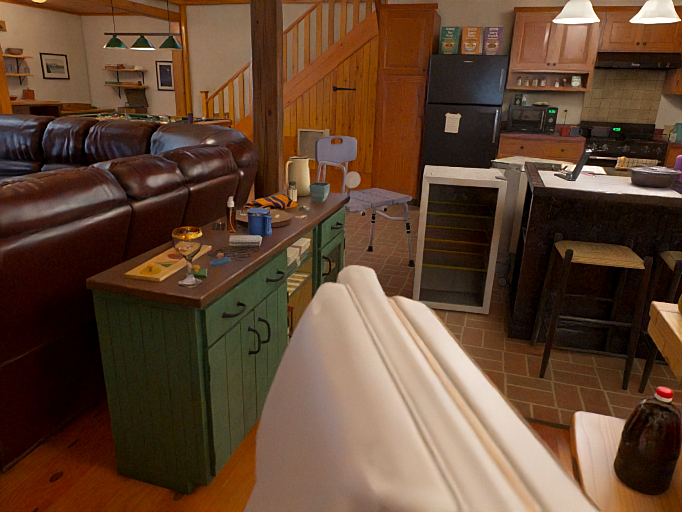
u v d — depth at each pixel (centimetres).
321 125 816.4
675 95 533.5
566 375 249.1
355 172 819.7
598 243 245.3
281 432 49.6
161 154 225.9
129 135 368.9
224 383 163.3
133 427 166.4
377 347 48.1
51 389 182.3
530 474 41.7
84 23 995.4
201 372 151.9
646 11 238.6
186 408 156.5
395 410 38.6
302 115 820.6
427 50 534.4
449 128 537.7
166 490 170.8
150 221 200.9
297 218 226.7
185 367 151.4
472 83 517.5
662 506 113.1
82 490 169.6
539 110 535.6
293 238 203.0
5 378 162.1
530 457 44.3
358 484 33.4
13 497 165.8
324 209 244.9
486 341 280.3
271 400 58.4
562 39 519.7
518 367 254.9
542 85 544.9
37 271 153.5
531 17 521.1
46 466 179.5
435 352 60.9
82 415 207.2
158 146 361.5
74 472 177.2
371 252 424.7
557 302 233.8
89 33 999.0
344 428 38.4
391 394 40.7
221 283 150.6
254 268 171.0
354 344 48.3
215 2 900.3
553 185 232.6
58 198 154.8
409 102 556.4
